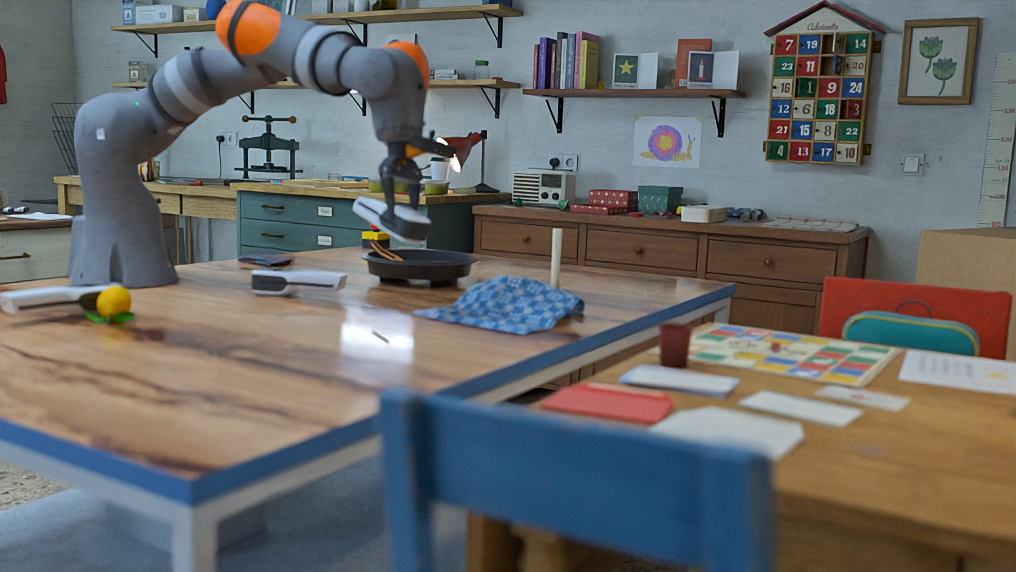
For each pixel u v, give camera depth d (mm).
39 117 5539
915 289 1942
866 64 3275
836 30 3317
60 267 3095
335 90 1851
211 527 964
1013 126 3111
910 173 3298
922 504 920
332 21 4444
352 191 3732
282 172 4487
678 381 1360
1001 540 848
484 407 725
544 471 695
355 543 1959
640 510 649
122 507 1947
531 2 4012
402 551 778
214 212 4366
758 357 1565
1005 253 2310
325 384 1302
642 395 1294
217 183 4660
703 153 3692
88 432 1052
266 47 1859
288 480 1059
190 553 947
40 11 5469
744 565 583
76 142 2010
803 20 3372
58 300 1663
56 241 3071
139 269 2063
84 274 2048
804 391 1355
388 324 1755
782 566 1015
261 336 1604
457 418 740
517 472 712
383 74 1703
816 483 969
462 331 1715
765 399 1297
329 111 4674
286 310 1860
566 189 3732
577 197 4006
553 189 3743
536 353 1553
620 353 3489
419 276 2189
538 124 4063
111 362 1380
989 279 2347
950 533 870
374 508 2152
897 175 3329
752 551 579
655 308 2056
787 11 3461
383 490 2266
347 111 4613
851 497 932
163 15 4929
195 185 4459
